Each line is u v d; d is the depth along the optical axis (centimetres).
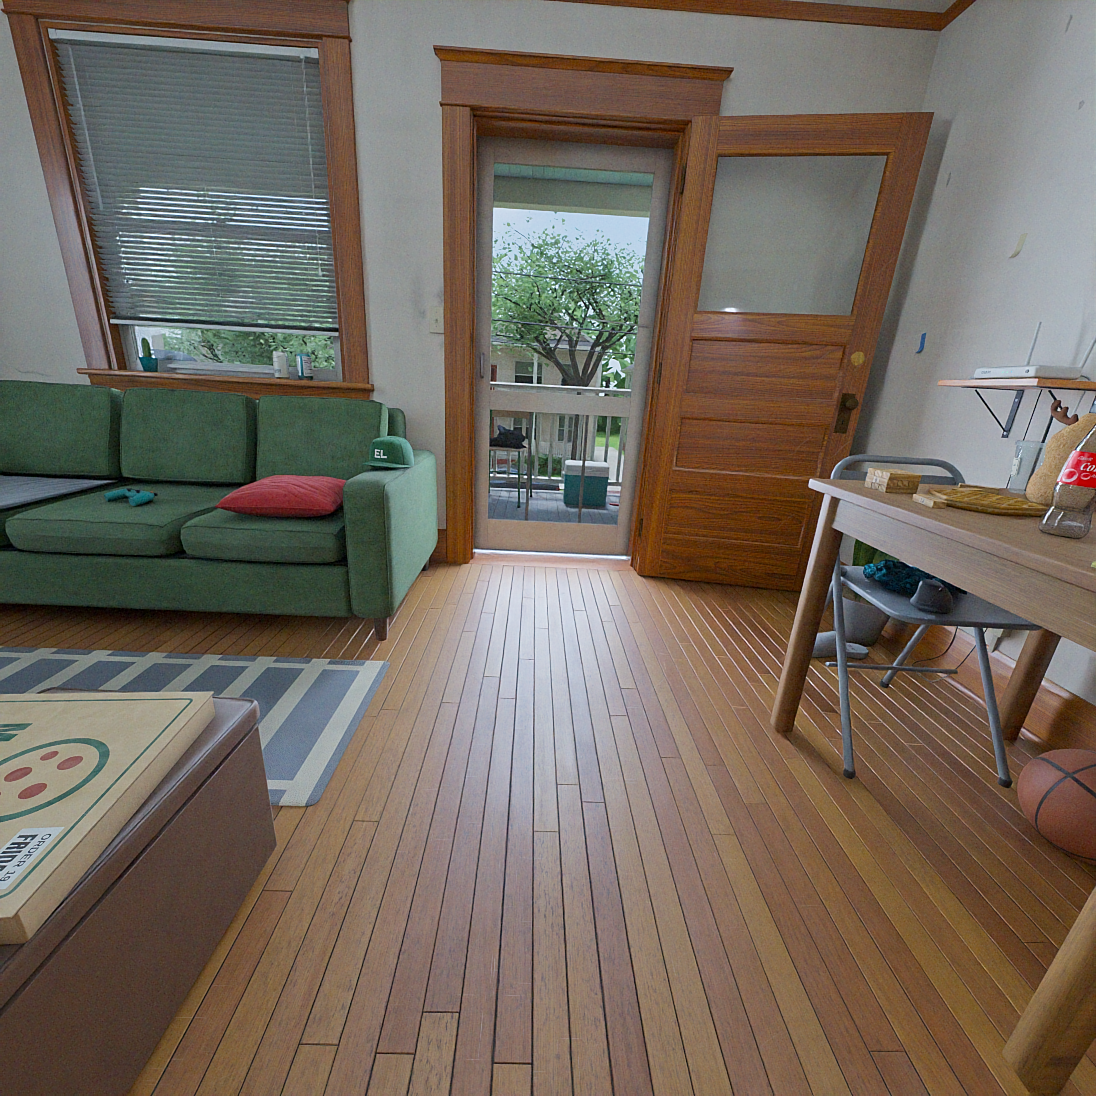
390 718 142.0
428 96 202.6
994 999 82.1
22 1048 50.1
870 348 213.4
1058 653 143.9
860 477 148.2
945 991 82.9
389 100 202.9
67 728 71.7
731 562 251.9
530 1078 69.7
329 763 123.5
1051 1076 69.9
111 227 216.9
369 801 113.8
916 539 97.2
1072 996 66.2
